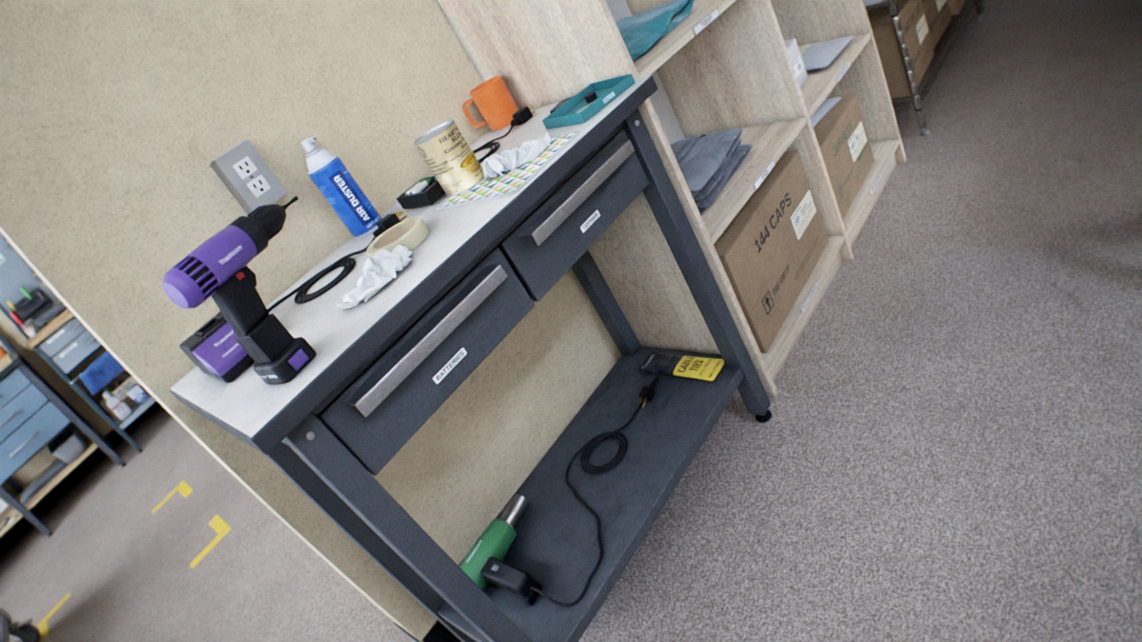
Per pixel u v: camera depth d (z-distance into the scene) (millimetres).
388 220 1158
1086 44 2404
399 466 1400
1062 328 1438
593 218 1187
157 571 2426
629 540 1284
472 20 1404
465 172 1142
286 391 799
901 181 2240
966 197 1997
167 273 728
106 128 990
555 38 1310
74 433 3416
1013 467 1238
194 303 742
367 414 852
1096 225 1635
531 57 1381
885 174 2267
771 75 1748
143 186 1036
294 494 1238
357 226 1228
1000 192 1937
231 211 1142
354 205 1212
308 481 1159
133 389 3603
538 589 1246
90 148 975
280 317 1071
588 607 1201
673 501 1578
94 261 988
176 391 1024
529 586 1260
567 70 1349
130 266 1027
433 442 1458
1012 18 2908
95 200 985
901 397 1510
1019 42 2678
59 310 3634
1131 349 1303
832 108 2088
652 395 1594
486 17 1375
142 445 3681
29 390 3192
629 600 1410
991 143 2169
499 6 1334
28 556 3186
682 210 1359
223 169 1090
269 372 813
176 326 1082
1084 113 2051
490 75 1490
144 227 1040
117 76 996
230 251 772
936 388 1483
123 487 3300
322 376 797
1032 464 1223
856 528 1301
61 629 2401
